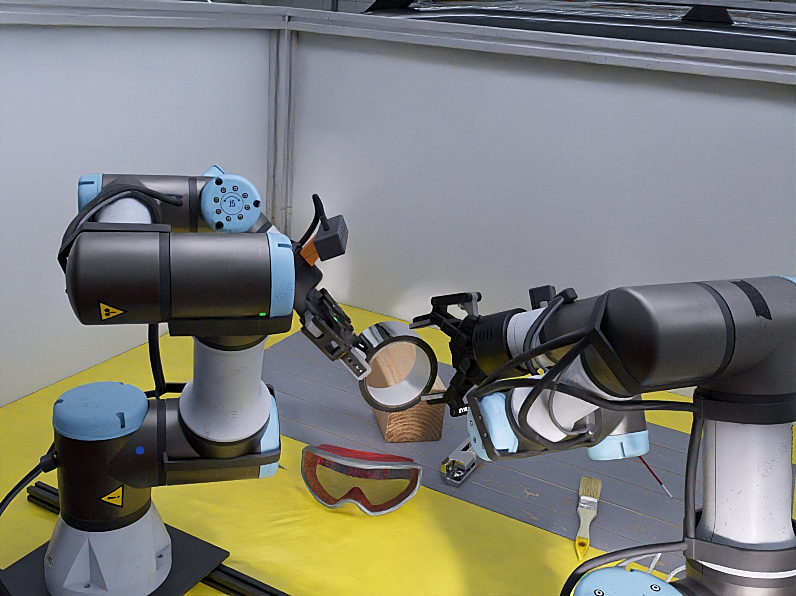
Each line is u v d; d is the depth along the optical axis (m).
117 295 0.615
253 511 1.020
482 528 1.025
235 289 0.638
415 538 0.995
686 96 1.298
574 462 1.193
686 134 1.314
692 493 0.614
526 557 0.978
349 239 1.676
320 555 0.950
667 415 1.363
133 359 1.398
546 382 0.610
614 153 1.376
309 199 1.695
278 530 0.988
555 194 1.444
